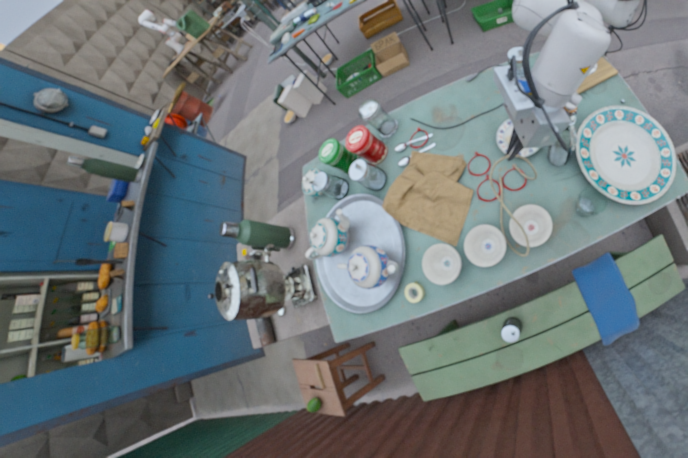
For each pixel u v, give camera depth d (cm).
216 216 112.9
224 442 51.8
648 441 35.6
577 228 63.2
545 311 87.5
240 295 40.3
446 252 59.7
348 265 50.7
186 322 65.9
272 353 114.0
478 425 66.6
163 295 57.9
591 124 66.5
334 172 69.1
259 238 60.4
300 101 154.4
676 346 66.0
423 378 80.6
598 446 40.3
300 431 70.3
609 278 89.2
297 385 108.8
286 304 72.3
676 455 27.4
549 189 65.8
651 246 92.3
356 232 63.7
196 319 72.9
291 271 72.8
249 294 43.1
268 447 51.9
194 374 57.5
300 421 79.9
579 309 87.3
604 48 24.9
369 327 57.1
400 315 58.1
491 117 71.7
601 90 73.6
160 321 51.7
